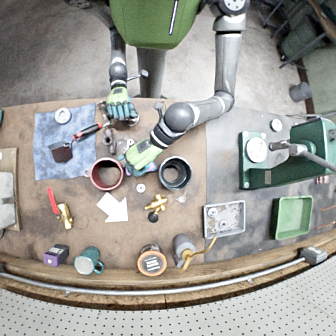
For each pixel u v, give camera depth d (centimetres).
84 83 142.4
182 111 31.2
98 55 144.6
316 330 18.7
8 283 34.6
